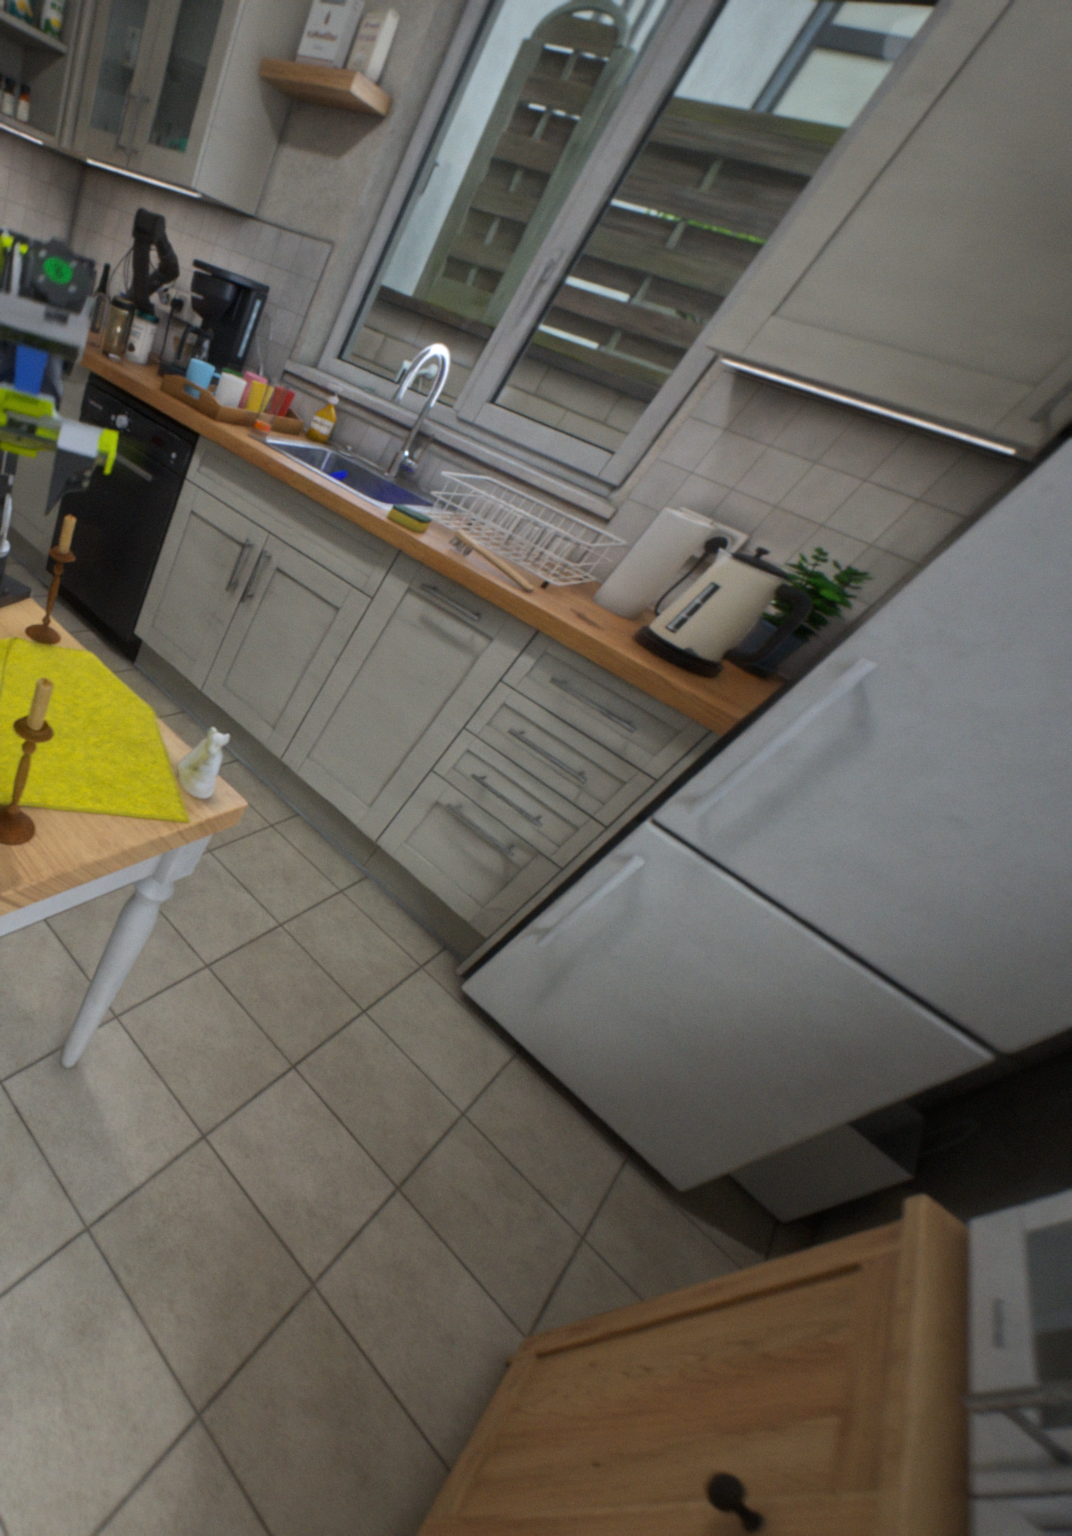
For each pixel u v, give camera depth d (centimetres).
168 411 214.0
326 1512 97.5
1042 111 105.6
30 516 290.4
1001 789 102.8
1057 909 101.5
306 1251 123.3
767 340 132.7
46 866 70.9
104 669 104.5
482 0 187.8
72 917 165.8
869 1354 64.4
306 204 225.5
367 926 193.5
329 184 218.5
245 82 209.2
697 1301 89.8
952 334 116.8
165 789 86.3
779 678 163.0
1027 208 108.6
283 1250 122.3
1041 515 94.4
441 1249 130.5
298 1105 144.9
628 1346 94.3
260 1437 101.7
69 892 84.1
